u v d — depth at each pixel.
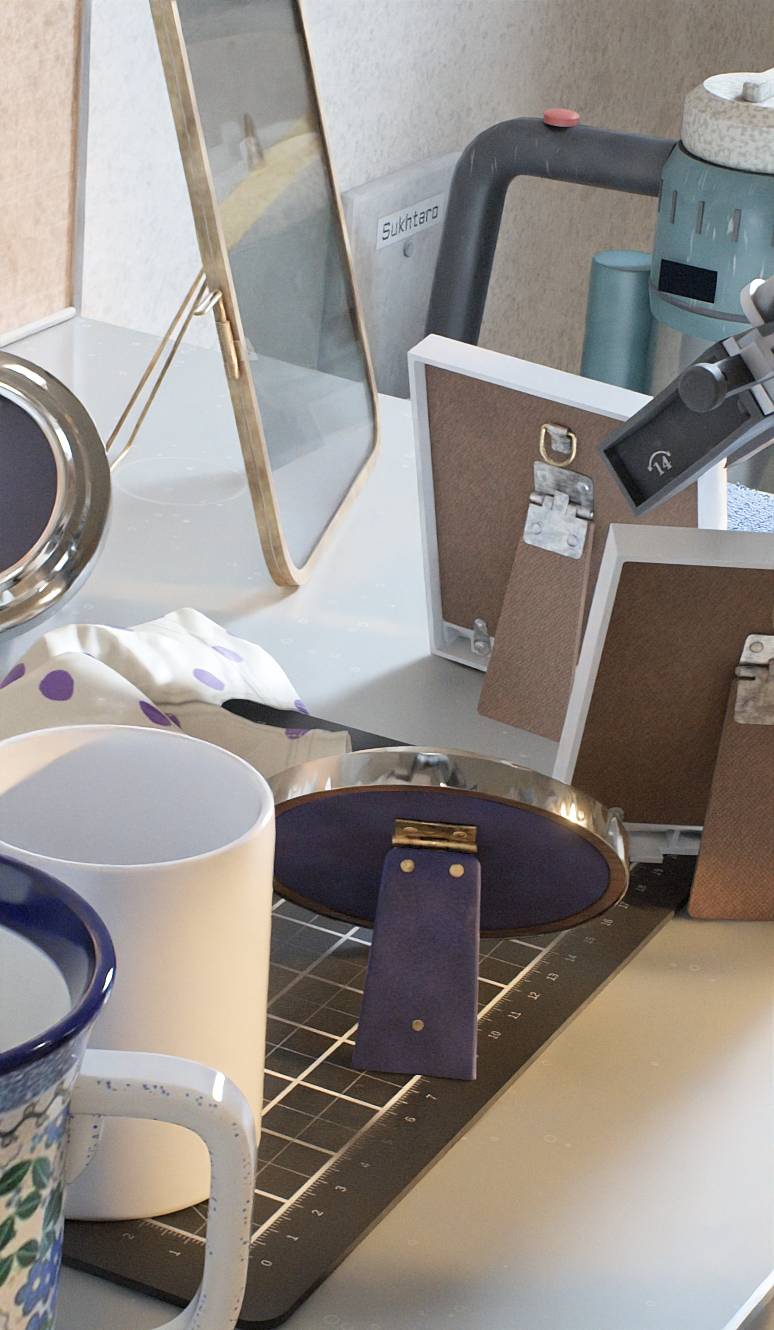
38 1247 0.632
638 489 1.004
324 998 0.888
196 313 1.078
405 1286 0.773
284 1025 0.873
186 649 1.039
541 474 1.043
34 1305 0.638
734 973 0.925
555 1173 0.823
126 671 1.010
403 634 1.129
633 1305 0.773
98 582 1.152
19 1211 0.620
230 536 1.201
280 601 1.148
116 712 0.972
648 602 0.913
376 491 1.254
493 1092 0.850
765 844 0.947
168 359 1.240
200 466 1.265
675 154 1.569
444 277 1.670
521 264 1.845
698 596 0.912
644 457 1.000
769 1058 0.883
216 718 1.011
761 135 1.528
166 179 1.490
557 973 0.910
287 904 0.936
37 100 1.359
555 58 1.814
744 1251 0.797
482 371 1.032
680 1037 0.889
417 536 1.214
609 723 0.943
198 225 1.096
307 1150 0.818
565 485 1.041
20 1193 0.618
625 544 0.897
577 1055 0.877
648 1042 0.886
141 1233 0.780
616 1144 0.837
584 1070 0.870
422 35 1.670
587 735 0.945
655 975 0.920
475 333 1.687
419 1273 0.779
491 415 1.046
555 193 1.860
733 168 1.542
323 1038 0.869
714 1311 0.773
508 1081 0.856
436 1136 0.828
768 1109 0.858
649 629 0.919
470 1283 0.776
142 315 1.503
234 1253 0.640
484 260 1.665
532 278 1.863
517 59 1.773
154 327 1.515
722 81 1.570
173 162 1.492
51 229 1.393
